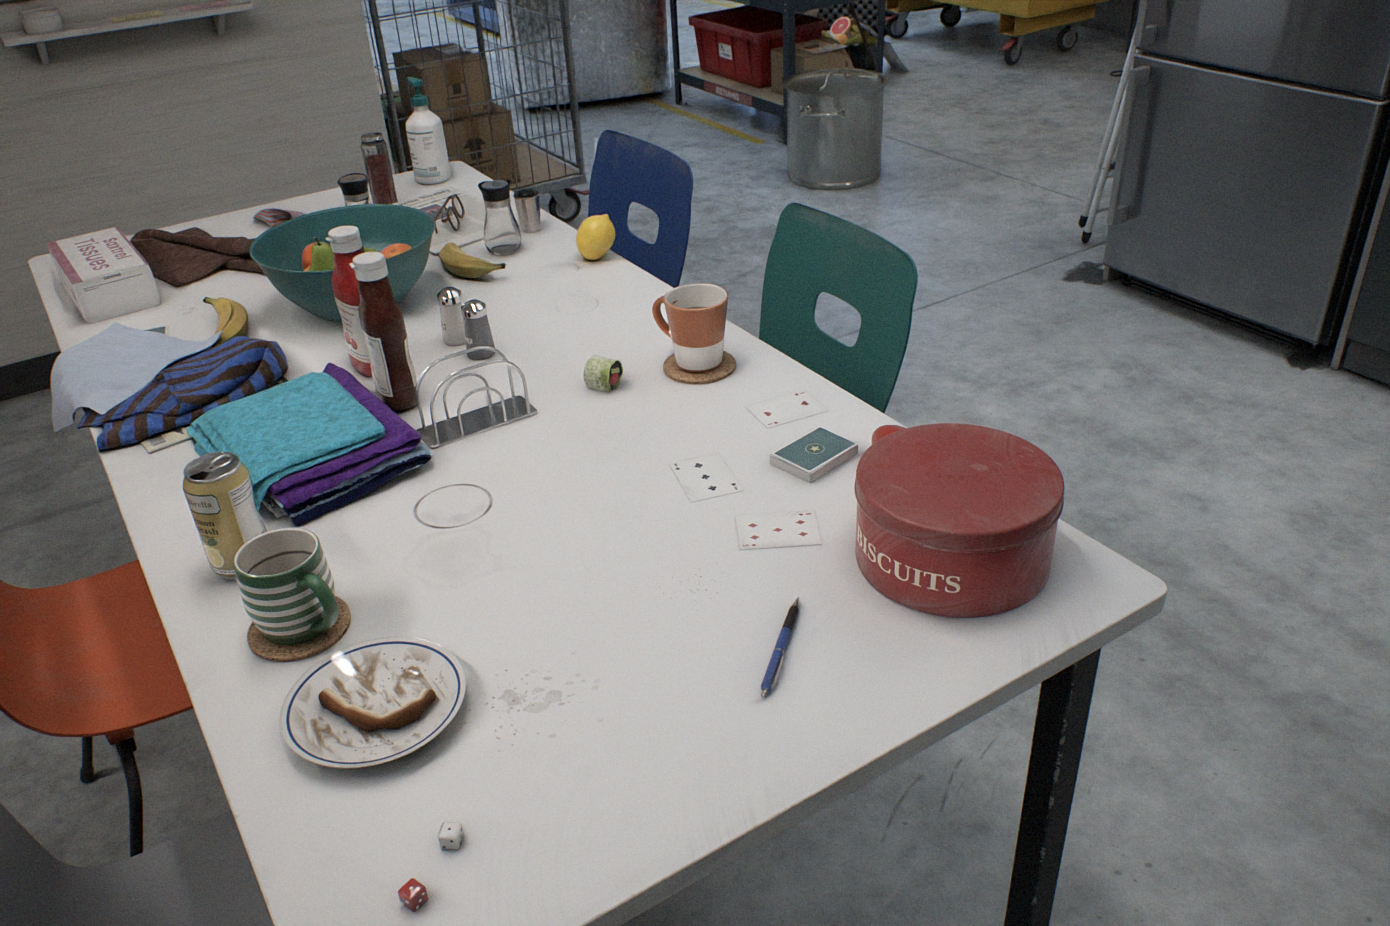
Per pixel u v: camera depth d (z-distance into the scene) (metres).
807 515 1.244
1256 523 2.386
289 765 0.975
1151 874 1.678
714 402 1.470
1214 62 2.860
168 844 1.271
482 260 1.838
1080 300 3.349
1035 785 1.275
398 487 1.340
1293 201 2.806
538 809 0.919
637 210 4.214
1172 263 3.161
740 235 3.943
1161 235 3.163
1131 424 2.747
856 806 1.816
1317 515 2.397
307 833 0.911
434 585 1.177
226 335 1.671
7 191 2.977
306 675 1.045
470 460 1.383
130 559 2.505
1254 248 2.935
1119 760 1.865
